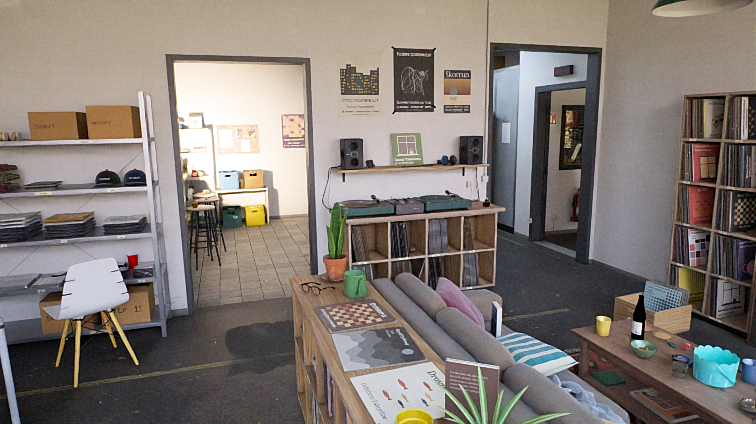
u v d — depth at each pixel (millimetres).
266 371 3254
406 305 2370
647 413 2462
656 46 4568
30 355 3512
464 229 4414
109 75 3765
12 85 3575
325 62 4270
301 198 8647
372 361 1764
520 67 6663
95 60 3718
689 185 4050
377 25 4359
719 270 3766
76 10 3624
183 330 3925
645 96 4729
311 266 4627
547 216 6992
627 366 2456
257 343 3670
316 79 4270
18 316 3843
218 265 5755
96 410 2818
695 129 3875
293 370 3263
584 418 1350
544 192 6624
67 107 3711
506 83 7049
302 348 2656
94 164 3835
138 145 3912
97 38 3697
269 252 6314
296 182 8571
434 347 1945
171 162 4012
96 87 3750
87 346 3652
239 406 2849
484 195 5000
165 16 3818
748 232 3654
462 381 1325
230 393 2989
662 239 4655
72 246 3883
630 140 4944
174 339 3760
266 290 4859
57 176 3768
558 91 6699
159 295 3742
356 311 2238
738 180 3568
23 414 2780
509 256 5965
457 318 2070
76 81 3701
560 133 6825
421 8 4460
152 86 3873
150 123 3874
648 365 2418
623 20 4918
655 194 4698
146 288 3823
